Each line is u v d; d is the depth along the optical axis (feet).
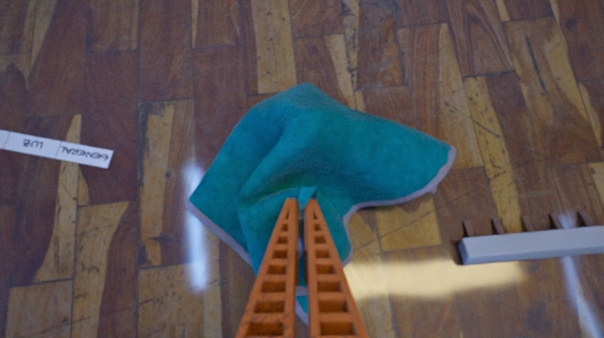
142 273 0.823
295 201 0.623
